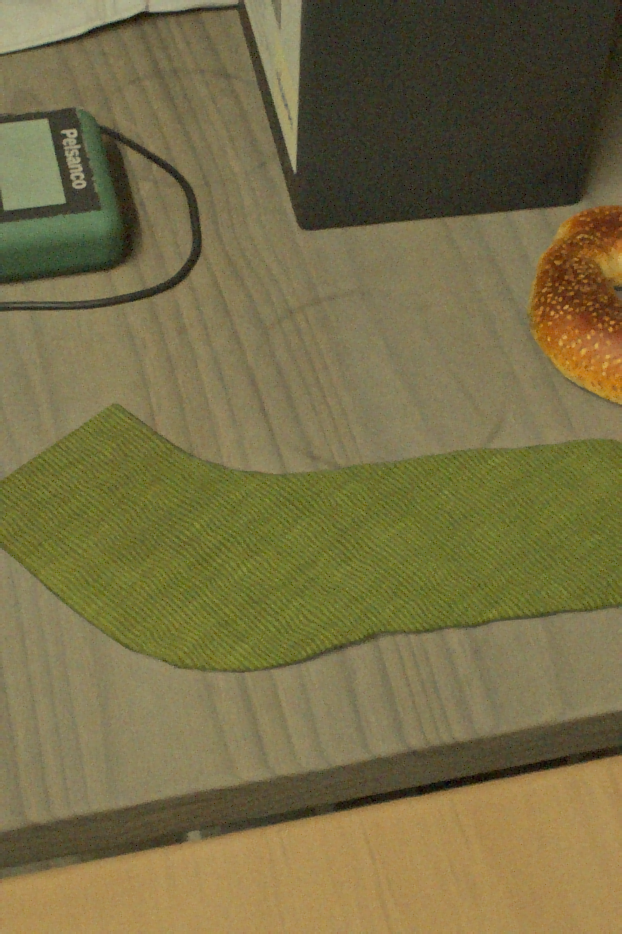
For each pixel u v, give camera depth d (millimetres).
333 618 531
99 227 629
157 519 558
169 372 613
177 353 620
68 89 733
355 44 605
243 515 559
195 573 542
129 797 490
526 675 525
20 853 495
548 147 660
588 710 517
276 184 692
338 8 592
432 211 674
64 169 646
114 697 514
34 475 570
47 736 503
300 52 612
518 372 619
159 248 661
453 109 636
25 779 493
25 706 511
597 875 346
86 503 562
